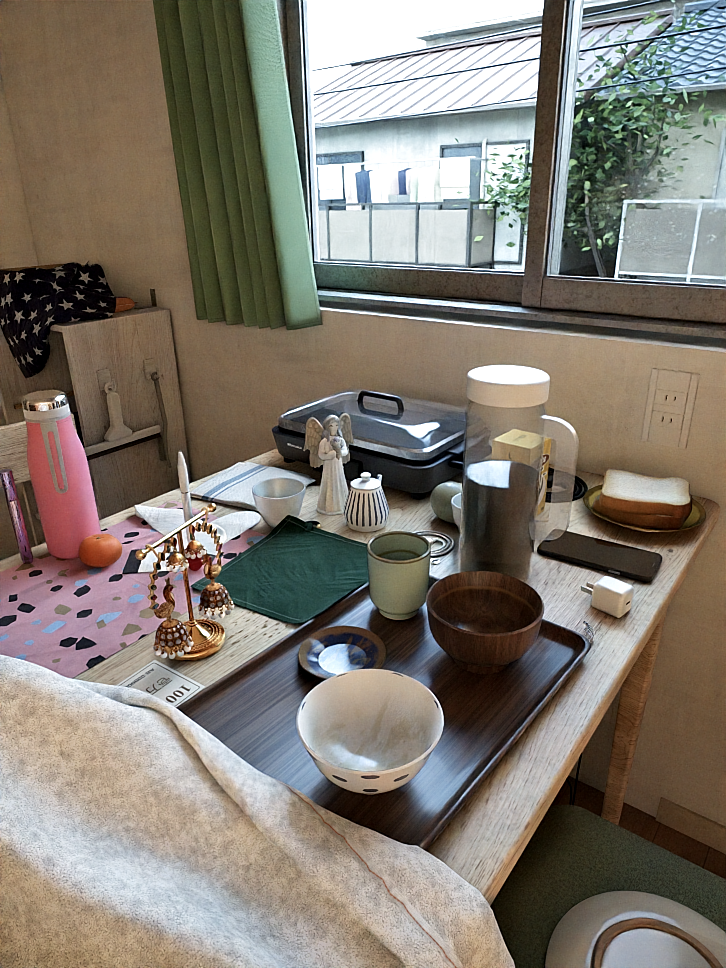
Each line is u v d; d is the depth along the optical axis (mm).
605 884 720
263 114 1224
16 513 845
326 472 991
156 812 470
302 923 429
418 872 443
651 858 749
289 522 943
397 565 698
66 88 1673
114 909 398
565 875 730
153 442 1747
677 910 674
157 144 1539
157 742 491
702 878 727
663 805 1278
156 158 1557
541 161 1082
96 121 1644
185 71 1301
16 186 1924
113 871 425
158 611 641
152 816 469
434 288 1321
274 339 1516
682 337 1068
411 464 1022
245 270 1398
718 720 1160
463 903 434
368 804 515
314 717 542
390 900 428
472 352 1218
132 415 1676
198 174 1380
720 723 1159
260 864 461
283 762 555
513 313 1177
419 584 717
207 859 463
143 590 813
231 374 1646
